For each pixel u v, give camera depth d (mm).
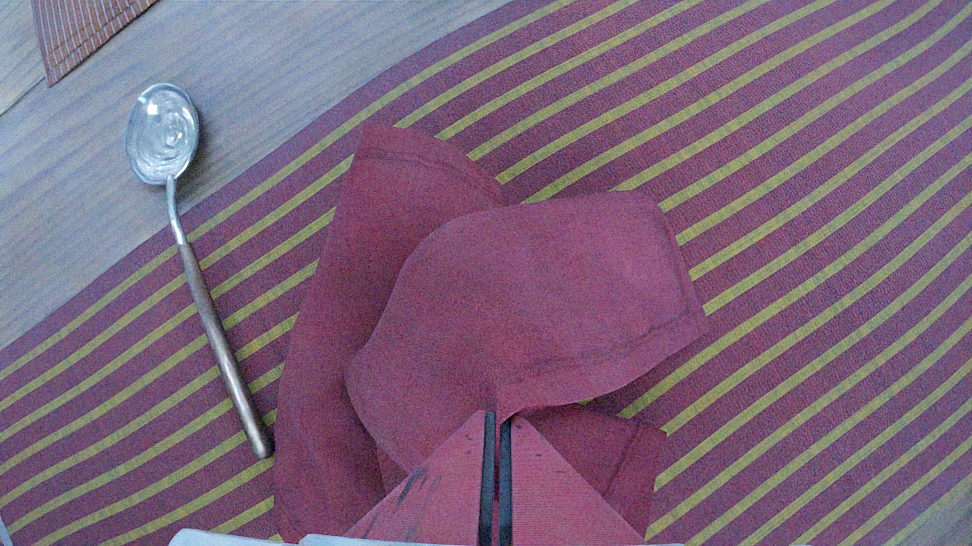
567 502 78
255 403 209
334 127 232
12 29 271
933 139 209
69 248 238
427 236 161
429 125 228
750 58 222
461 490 81
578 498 78
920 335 195
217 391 216
